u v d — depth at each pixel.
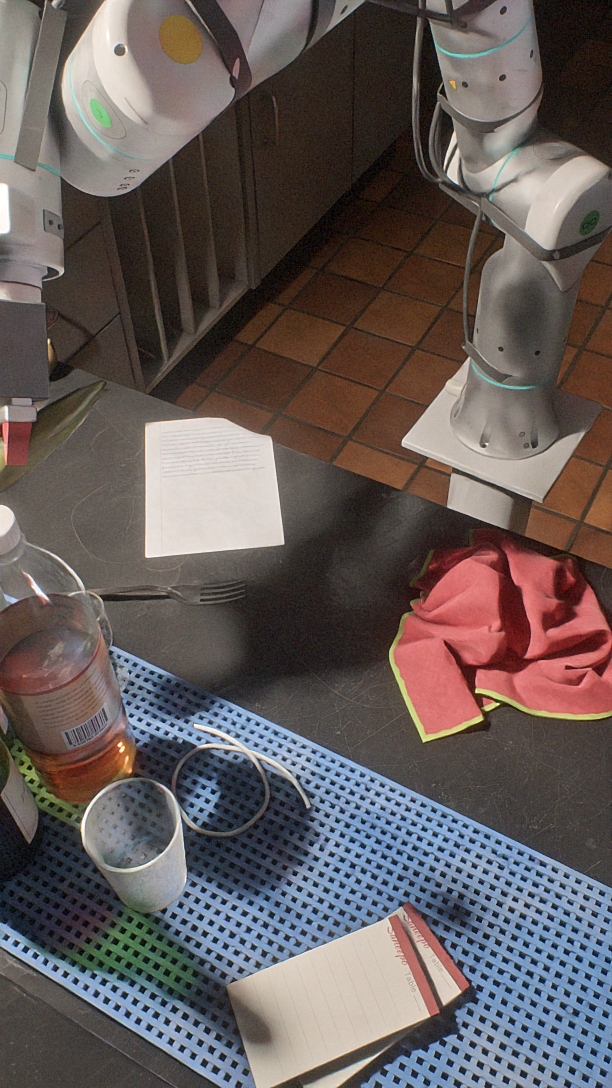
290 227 2.683
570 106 3.529
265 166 2.444
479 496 1.478
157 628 0.971
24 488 1.099
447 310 2.787
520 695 0.909
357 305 2.813
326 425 2.491
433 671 0.913
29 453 0.762
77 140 0.742
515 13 0.975
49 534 1.054
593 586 0.994
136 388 2.290
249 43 0.677
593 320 2.742
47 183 0.737
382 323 2.755
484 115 1.065
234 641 0.959
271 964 0.755
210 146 2.364
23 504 1.084
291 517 1.063
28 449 0.761
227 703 0.904
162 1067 0.720
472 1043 0.726
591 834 0.826
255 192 2.452
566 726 0.892
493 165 1.140
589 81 3.645
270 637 0.961
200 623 0.974
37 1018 0.594
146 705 0.905
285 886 0.793
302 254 2.971
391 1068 0.708
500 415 1.349
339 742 0.886
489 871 0.799
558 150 1.107
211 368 2.647
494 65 1.011
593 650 0.929
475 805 0.844
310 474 1.104
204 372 2.636
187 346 2.459
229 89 0.666
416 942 0.756
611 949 0.766
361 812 0.833
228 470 1.110
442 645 0.901
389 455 2.416
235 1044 0.721
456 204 3.140
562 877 0.794
